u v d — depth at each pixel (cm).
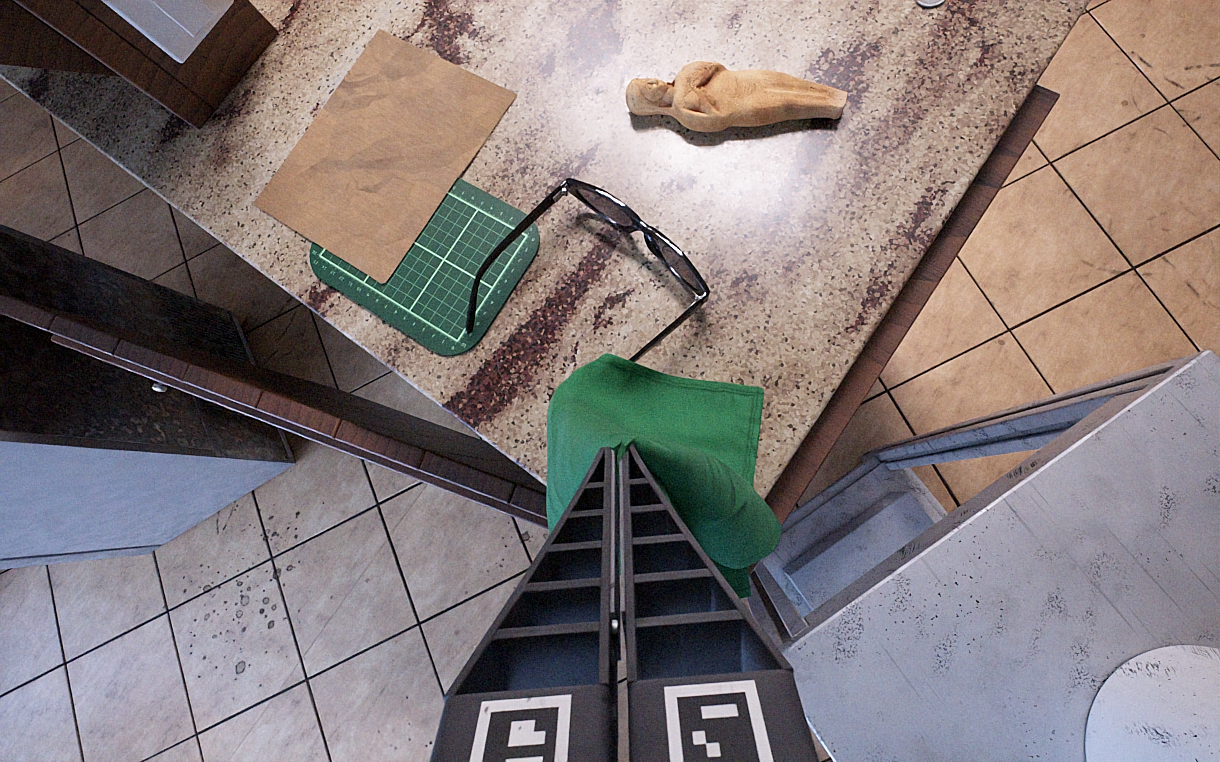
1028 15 42.6
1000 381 124.1
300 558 139.0
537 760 10.2
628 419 38.5
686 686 11.1
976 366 125.5
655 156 44.7
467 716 11.0
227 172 50.5
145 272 163.5
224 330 145.5
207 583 141.2
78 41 41.9
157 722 135.7
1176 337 120.8
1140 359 121.0
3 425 85.0
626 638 12.3
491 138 47.2
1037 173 132.3
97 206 171.1
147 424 108.4
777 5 45.9
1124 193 128.5
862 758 37.8
